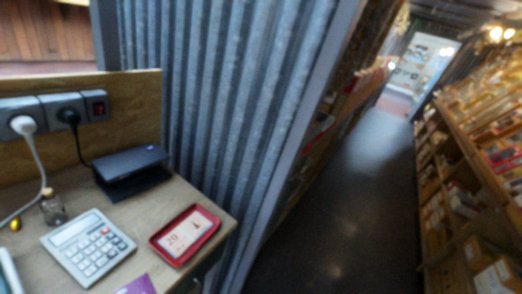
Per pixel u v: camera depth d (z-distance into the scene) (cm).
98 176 61.8
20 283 39.0
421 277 171.6
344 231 192.3
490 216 137.6
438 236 183.5
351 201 230.4
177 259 51.3
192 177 93.9
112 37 62.0
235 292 105.1
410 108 726.7
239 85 65.7
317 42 49.3
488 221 138.9
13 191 55.8
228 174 80.8
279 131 61.7
